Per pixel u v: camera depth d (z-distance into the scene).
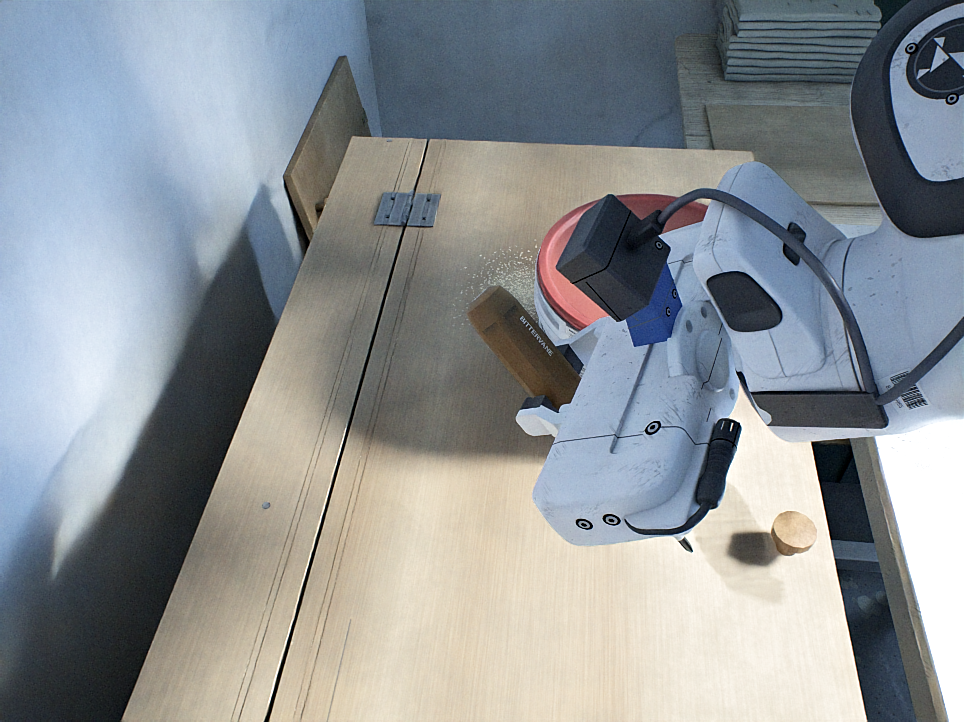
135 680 0.879
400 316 0.819
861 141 0.337
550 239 0.668
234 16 1.025
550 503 0.380
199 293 0.976
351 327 0.810
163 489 0.916
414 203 0.939
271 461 0.702
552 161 0.997
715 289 0.334
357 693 0.566
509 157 1.005
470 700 0.561
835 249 0.349
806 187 1.140
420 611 0.606
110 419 0.798
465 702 0.560
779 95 1.319
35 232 0.668
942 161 0.300
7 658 0.666
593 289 0.378
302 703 0.562
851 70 1.324
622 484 0.360
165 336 0.898
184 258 0.932
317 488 0.682
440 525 0.655
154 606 0.912
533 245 0.889
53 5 0.673
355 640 0.592
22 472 0.671
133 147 0.809
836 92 1.321
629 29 1.617
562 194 0.951
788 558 0.628
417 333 0.802
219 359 1.045
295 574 0.629
